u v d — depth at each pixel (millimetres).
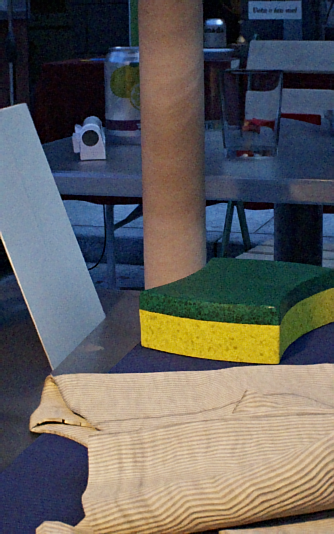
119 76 1297
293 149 1258
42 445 414
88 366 513
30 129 569
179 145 819
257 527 325
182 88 809
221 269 565
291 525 326
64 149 1295
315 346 528
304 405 415
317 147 1273
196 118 820
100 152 1195
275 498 317
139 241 3941
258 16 3055
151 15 799
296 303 532
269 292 518
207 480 323
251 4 3054
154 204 834
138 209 3423
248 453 360
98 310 586
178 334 516
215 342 507
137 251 3952
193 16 801
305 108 1964
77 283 569
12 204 519
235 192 1057
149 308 523
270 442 364
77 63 3125
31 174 553
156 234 839
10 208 516
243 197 1055
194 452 365
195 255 844
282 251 1342
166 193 828
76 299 561
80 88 3132
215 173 1087
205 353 511
